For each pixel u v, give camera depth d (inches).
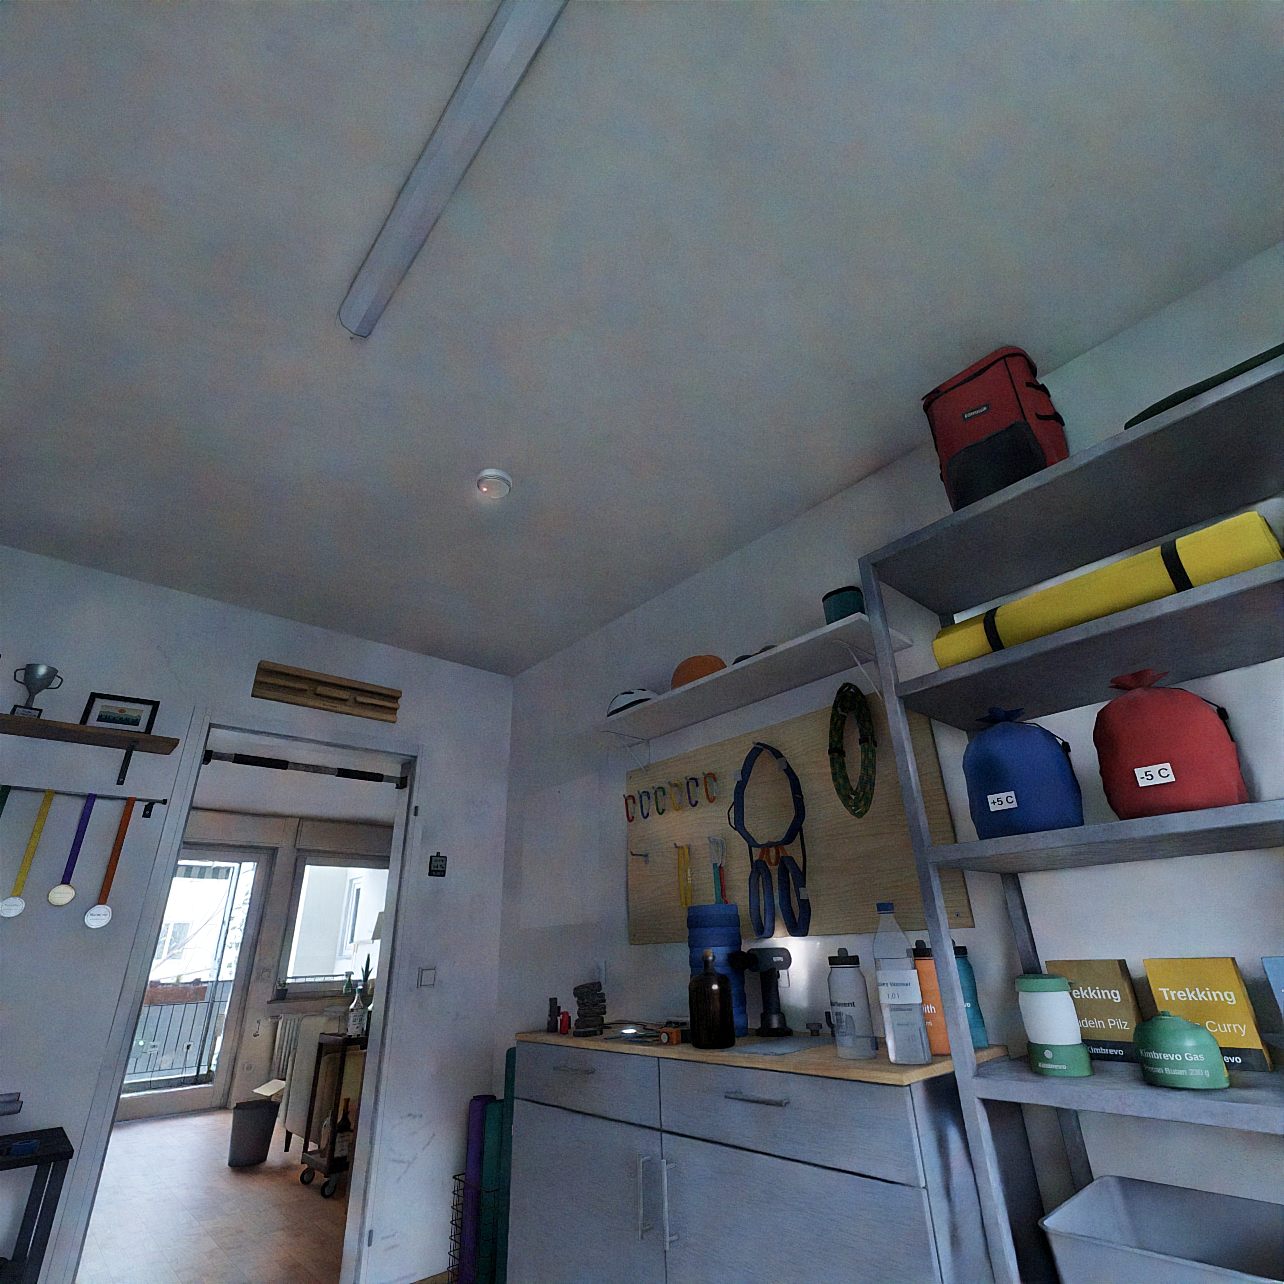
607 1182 64.72
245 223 53.87
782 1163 52.01
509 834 128.52
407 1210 98.93
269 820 262.85
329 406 71.83
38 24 42.16
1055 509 54.51
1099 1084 41.25
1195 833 40.28
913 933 66.95
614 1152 65.00
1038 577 64.69
